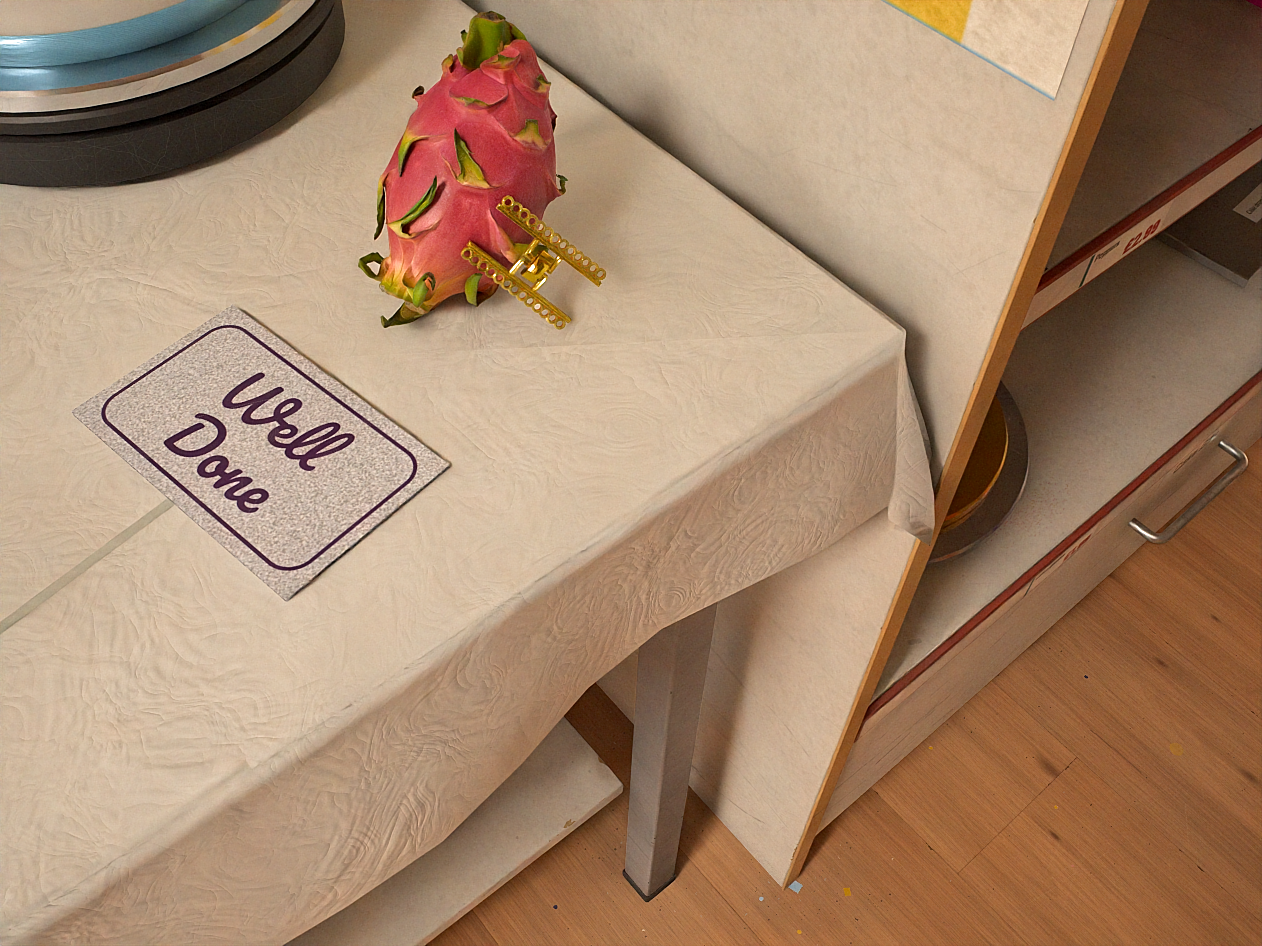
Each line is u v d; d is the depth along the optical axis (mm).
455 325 525
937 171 506
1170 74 862
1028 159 464
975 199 497
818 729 880
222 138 580
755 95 574
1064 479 1005
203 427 482
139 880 390
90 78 531
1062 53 426
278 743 401
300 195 578
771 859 1103
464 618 433
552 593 460
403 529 456
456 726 461
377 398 498
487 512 462
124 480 468
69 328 519
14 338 514
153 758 395
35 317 523
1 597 433
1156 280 1165
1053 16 421
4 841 376
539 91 496
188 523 456
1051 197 464
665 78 623
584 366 512
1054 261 728
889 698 874
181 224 563
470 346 518
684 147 642
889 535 676
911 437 574
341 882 460
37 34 524
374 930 879
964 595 930
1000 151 473
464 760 475
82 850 375
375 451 477
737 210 579
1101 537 1072
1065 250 735
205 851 405
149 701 408
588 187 587
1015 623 1056
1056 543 963
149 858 387
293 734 403
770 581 821
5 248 551
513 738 495
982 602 926
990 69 456
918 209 526
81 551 446
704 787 1148
